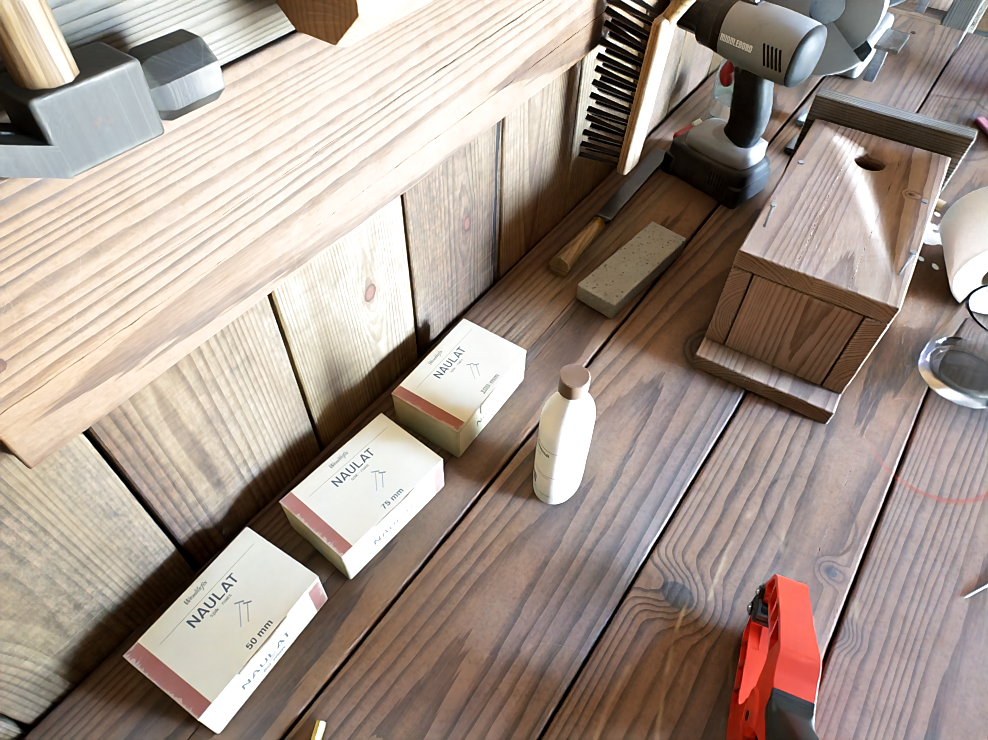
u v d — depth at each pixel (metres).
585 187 0.911
